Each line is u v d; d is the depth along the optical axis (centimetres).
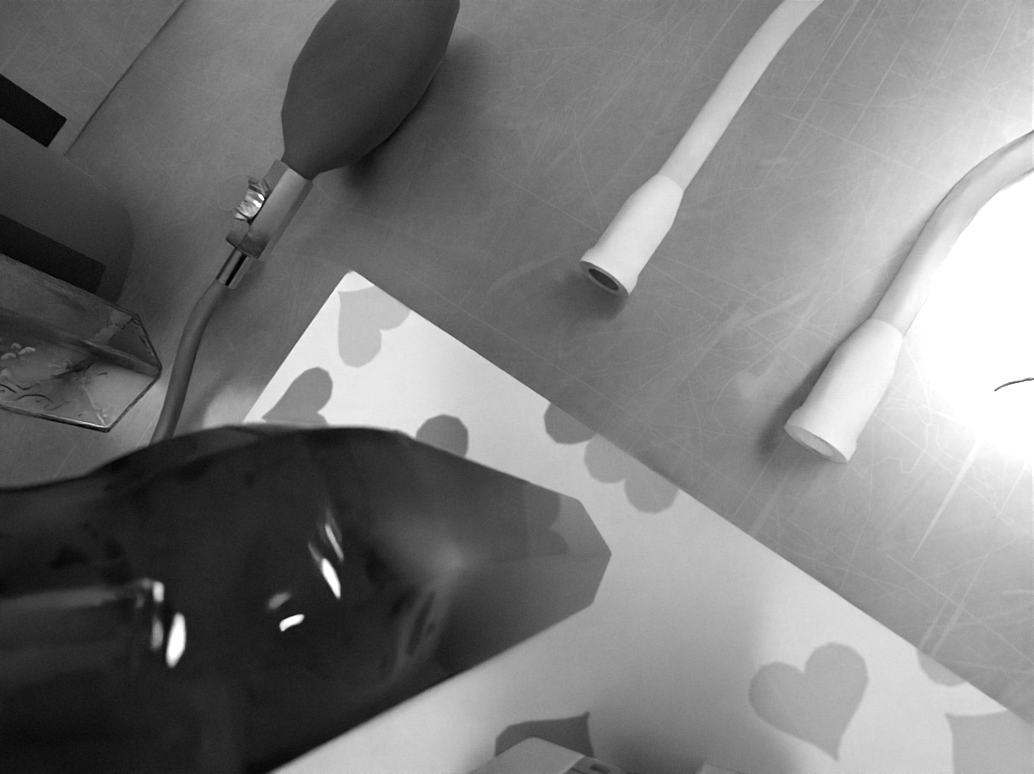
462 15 22.5
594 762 12.2
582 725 14.3
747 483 14.9
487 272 18.9
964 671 12.2
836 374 13.5
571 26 20.6
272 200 19.8
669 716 13.8
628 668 14.4
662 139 18.2
